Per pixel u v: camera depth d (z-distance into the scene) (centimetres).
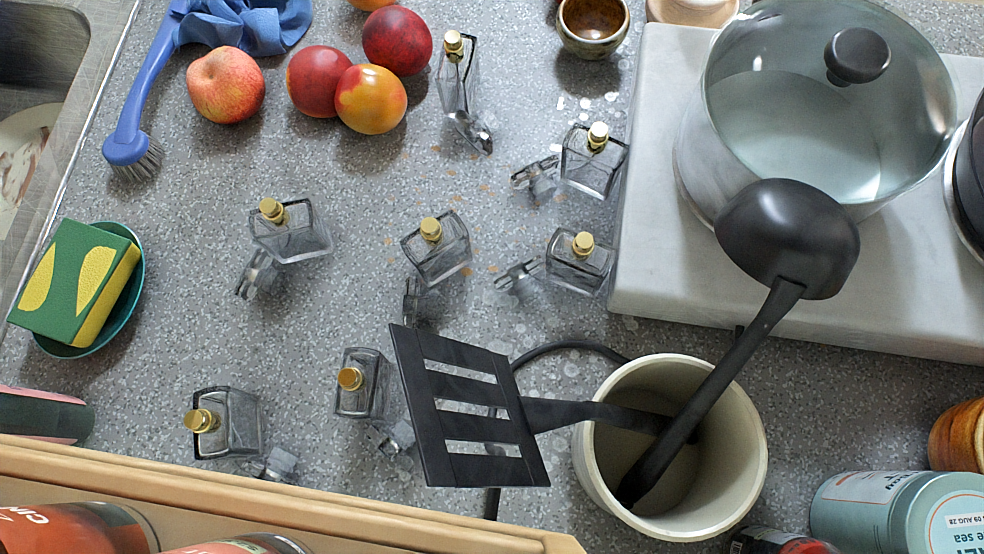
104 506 18.9
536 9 66.3
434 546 16.2
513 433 32.3
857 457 51.2
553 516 50.7
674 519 43.9
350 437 53.2
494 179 60.3
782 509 50.2
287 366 55.3
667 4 60.6
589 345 54.2
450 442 52.8
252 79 59.3
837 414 52.3
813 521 48.9
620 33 59.3
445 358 31.1
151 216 60.4
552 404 35.3
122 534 18.2
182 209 60.5
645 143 52.5
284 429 53.6
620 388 50.7
